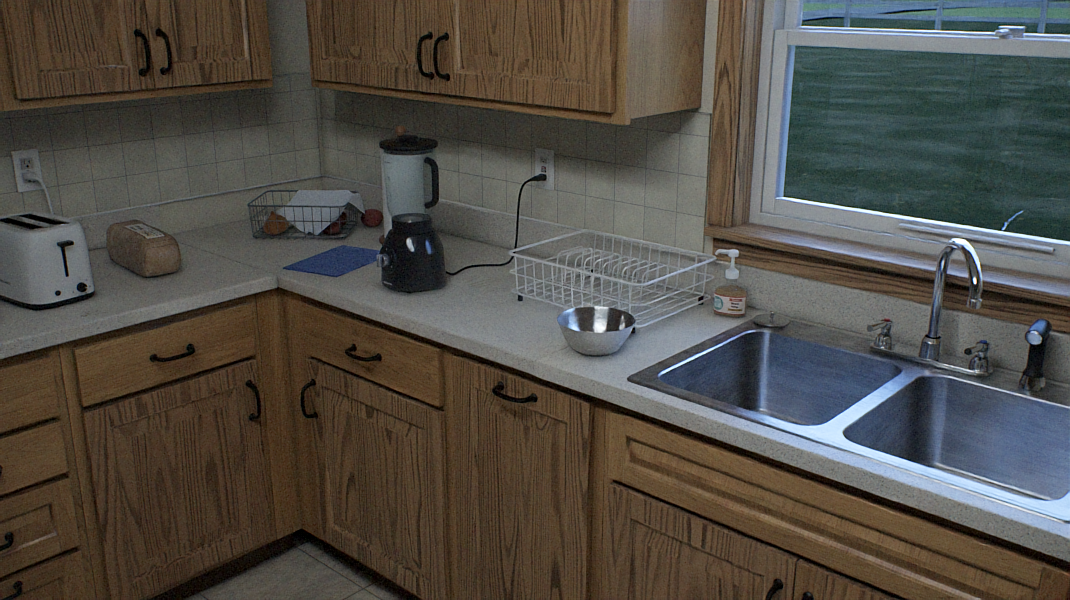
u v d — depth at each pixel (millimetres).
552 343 2238
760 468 1830
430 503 2537
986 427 2017
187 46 2748
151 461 2597
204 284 2660
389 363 2519
